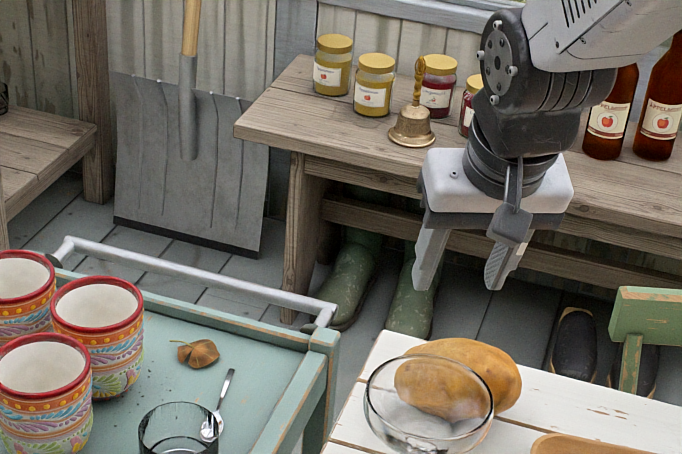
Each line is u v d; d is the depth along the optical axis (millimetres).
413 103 2006
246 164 2387
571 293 2441
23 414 945
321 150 2010
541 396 1080
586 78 730
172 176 2456
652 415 1068
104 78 2456
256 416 1085
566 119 778
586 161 2019
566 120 779
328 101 2150
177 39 2447
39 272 1112
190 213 2475
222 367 1143
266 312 2304
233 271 2419
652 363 2140
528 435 1032
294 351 1173
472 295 2408
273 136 2028
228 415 1083
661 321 1118
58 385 1030
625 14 607
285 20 2333
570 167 1995
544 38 691
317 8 2301
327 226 2368
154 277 2380
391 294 2389
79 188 2663
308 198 2165
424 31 2248
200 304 2311
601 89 740
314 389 1118
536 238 2409
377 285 2414
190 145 2374
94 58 2400
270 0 2325
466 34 2223
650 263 2350
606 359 2253
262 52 2394
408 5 2222
